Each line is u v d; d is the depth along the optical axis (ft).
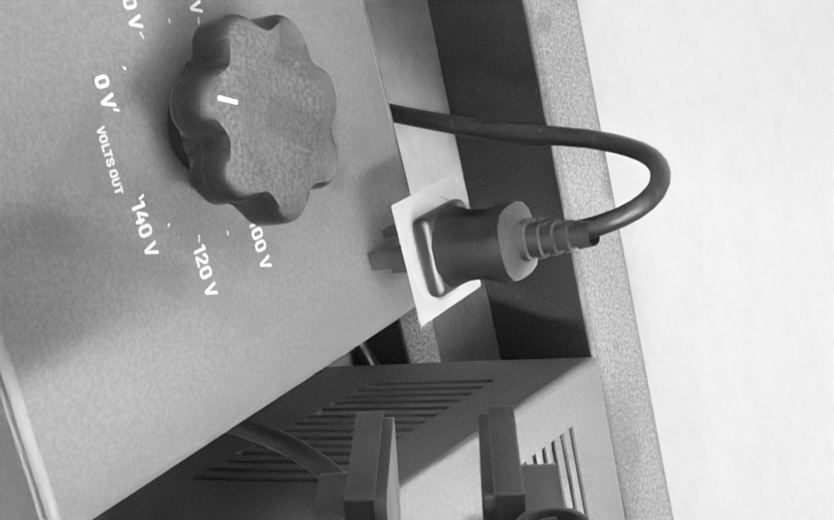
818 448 2.047
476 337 2.330
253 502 1.385
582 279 1.797
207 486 1.473
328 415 1.683
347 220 1.444
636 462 1.890
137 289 1.183
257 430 1.392
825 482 2.056
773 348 2.044
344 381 1.846
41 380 1.089
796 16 1.896
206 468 1.546
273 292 1.334
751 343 2.061
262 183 1.179
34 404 1.081
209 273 1.261
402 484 1.355
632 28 2.031
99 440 1.134
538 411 1.585
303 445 1.340
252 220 1.218
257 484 1.445
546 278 1.817
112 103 1.176
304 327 1.370
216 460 1.571
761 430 2.090
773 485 2.103
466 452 1.450
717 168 2.017
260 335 1.313
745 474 2.124
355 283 1.447
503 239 1.355
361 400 1.723
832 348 1.995
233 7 1.317
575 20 1.838
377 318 1.475
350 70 1.469
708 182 2.030
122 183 1.178
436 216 1.405
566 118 1.794
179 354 1.220
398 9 2.242
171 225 1.224
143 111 1.206
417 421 1.575
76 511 1.108
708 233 2.052
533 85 1.752
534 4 1.744
